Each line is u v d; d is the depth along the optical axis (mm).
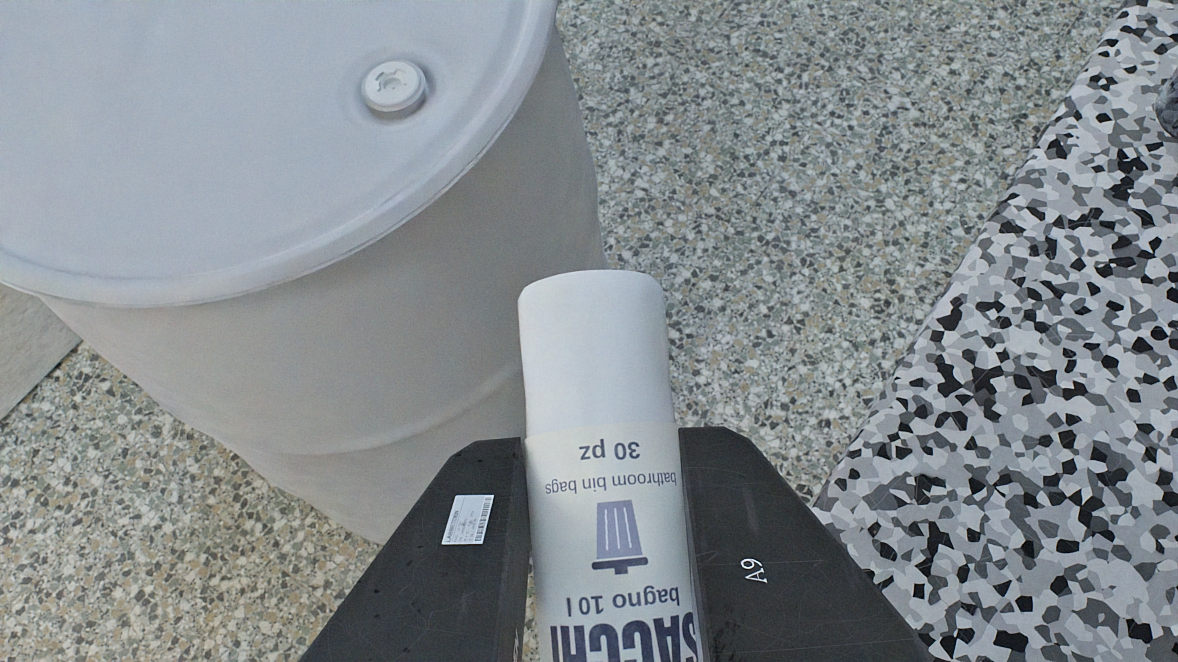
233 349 608
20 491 1278
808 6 1536
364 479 849
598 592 178
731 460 186
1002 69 1442
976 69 1447
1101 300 293
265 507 1235
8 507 1270
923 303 1279
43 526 1253
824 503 274
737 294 1311
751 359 1265
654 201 1394
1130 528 262
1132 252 300
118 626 1183
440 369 704
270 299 572
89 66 614
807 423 1217
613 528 180
